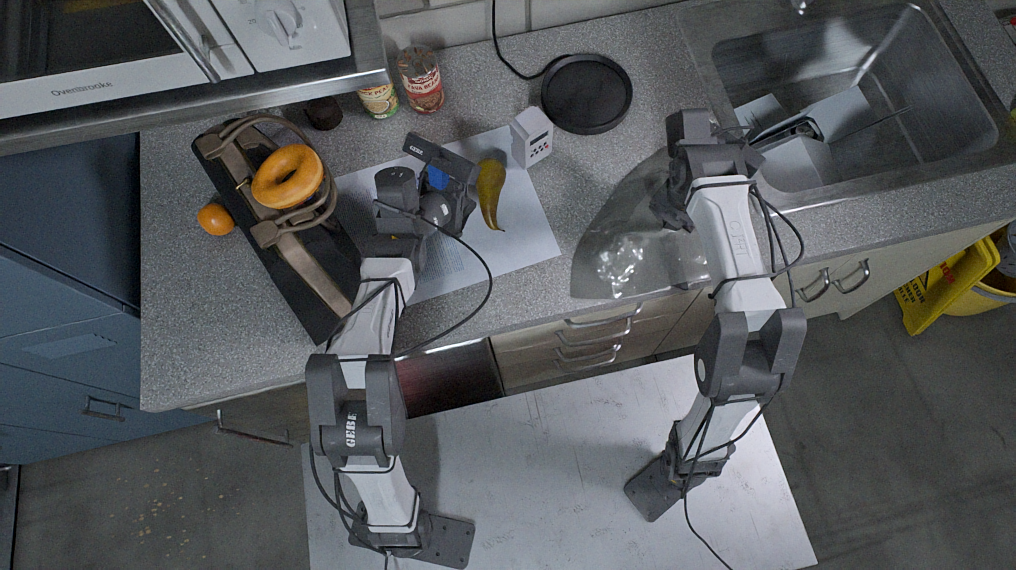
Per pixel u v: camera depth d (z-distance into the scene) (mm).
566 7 1199
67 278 882
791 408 1835
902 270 1470
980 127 1147
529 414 1018
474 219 1066
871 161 1294
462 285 1021
